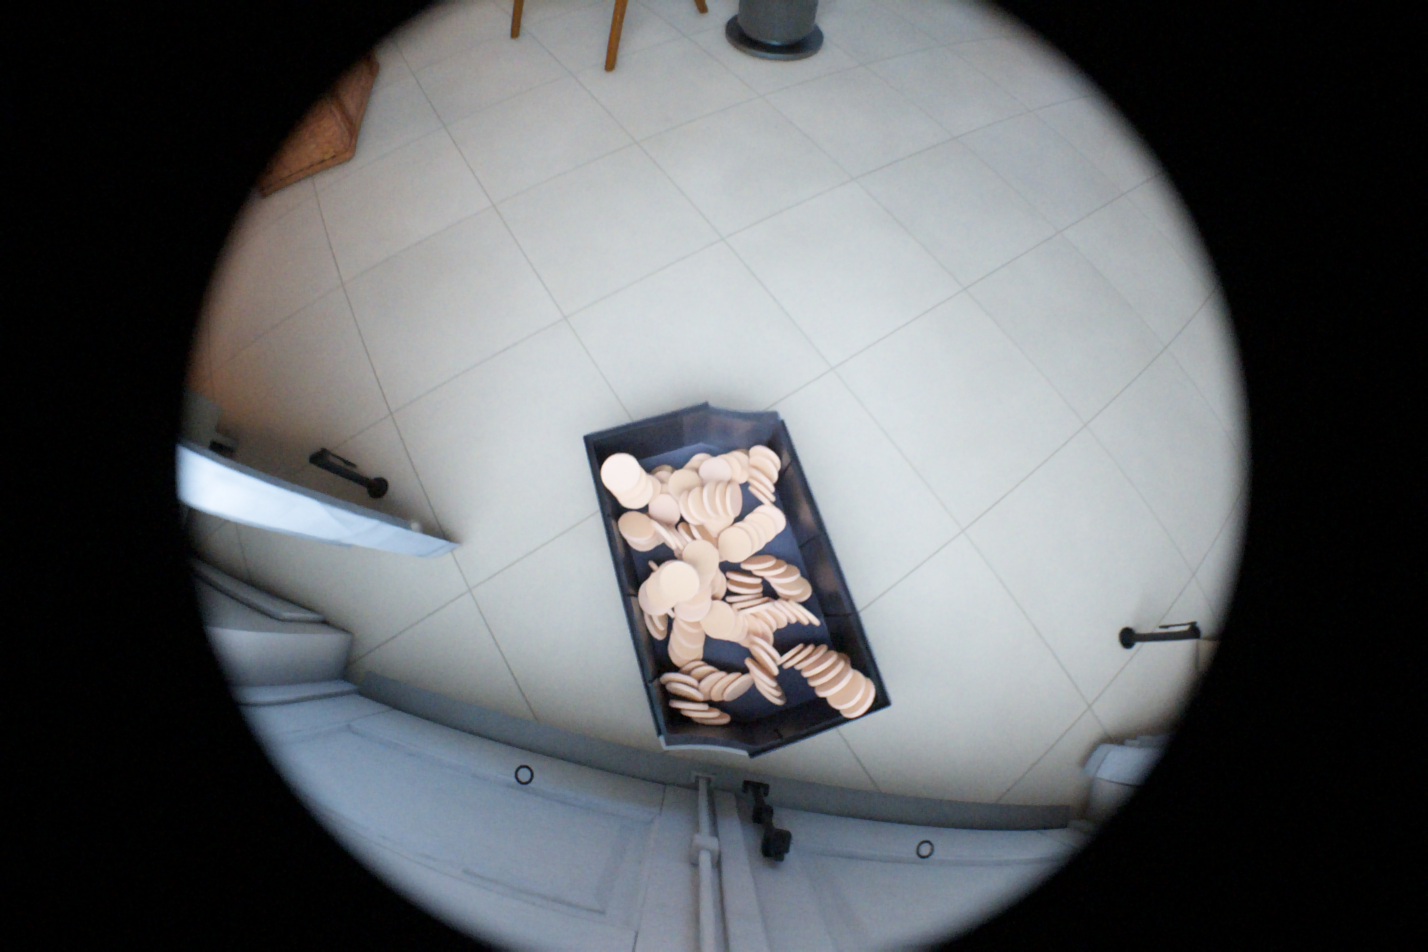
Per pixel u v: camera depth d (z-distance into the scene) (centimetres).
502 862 37.9
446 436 87.1
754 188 109.9
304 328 94.2
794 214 107.5
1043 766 71.2
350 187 108.6
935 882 47.8
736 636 73.8
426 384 90.5
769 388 92.5
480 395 90.0
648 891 38.2
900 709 74.3
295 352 92.2
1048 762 71.4
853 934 36.4
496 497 83.6
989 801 69.4
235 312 95.6
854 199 110.0
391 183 108.8
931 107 124.7
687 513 73.2
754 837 54.6
